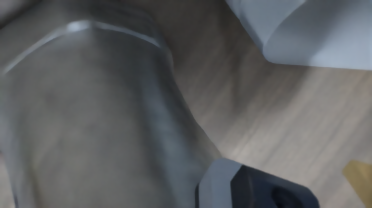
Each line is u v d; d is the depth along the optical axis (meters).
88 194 0.148
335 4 0.169
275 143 0.262
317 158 0.275
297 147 0.267
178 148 0.158
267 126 0.255
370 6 0.173
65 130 0.162
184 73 0.227
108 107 0.164
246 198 0.129
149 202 0.143
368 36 0.188
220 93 0.238
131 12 0.200
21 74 0.182
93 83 0.170
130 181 0.147
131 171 0.149
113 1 0.200
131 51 0.184
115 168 0.150
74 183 0.151
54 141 0.161
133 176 0.148
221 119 0.245
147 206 0.142
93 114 0.163
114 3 0.199
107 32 0.186
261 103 0.247
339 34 0.185
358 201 0.302
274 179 0.135
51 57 0.180
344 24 0.180
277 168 0.271
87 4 0.191
